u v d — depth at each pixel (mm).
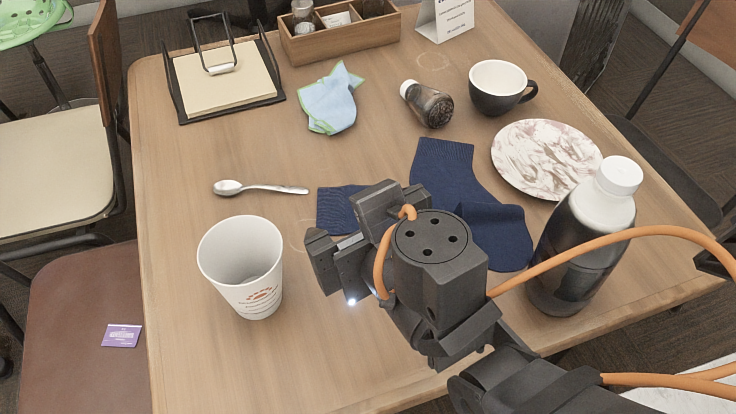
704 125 1938
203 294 636
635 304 628
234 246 603
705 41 1103
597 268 518
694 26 1113
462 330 382
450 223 386
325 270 485
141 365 859
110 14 905
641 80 2112
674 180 1131
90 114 1278
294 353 588
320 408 549
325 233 486
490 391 344
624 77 2123
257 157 786
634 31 2345
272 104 865
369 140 809
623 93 2056
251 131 823
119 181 1069
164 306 625
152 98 876
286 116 845
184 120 831
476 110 855
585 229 493
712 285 647
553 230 530
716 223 1073
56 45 2279
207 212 718
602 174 464
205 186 749
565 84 900
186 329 606
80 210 1088
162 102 869
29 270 1525
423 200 504
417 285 373
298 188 741
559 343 597
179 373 572
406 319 425
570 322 612
